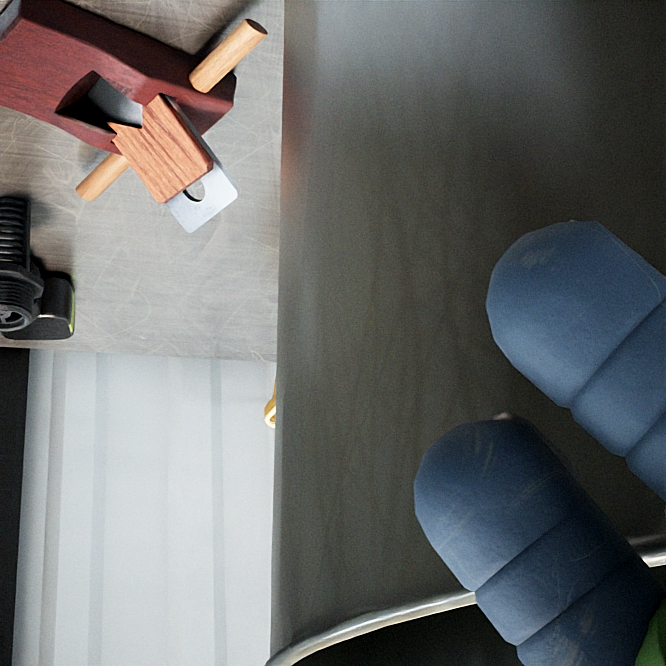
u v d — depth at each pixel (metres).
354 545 0.171
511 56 0.182
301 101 0.247
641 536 0.131
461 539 0.090
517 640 0.089
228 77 0.503
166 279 0.697
